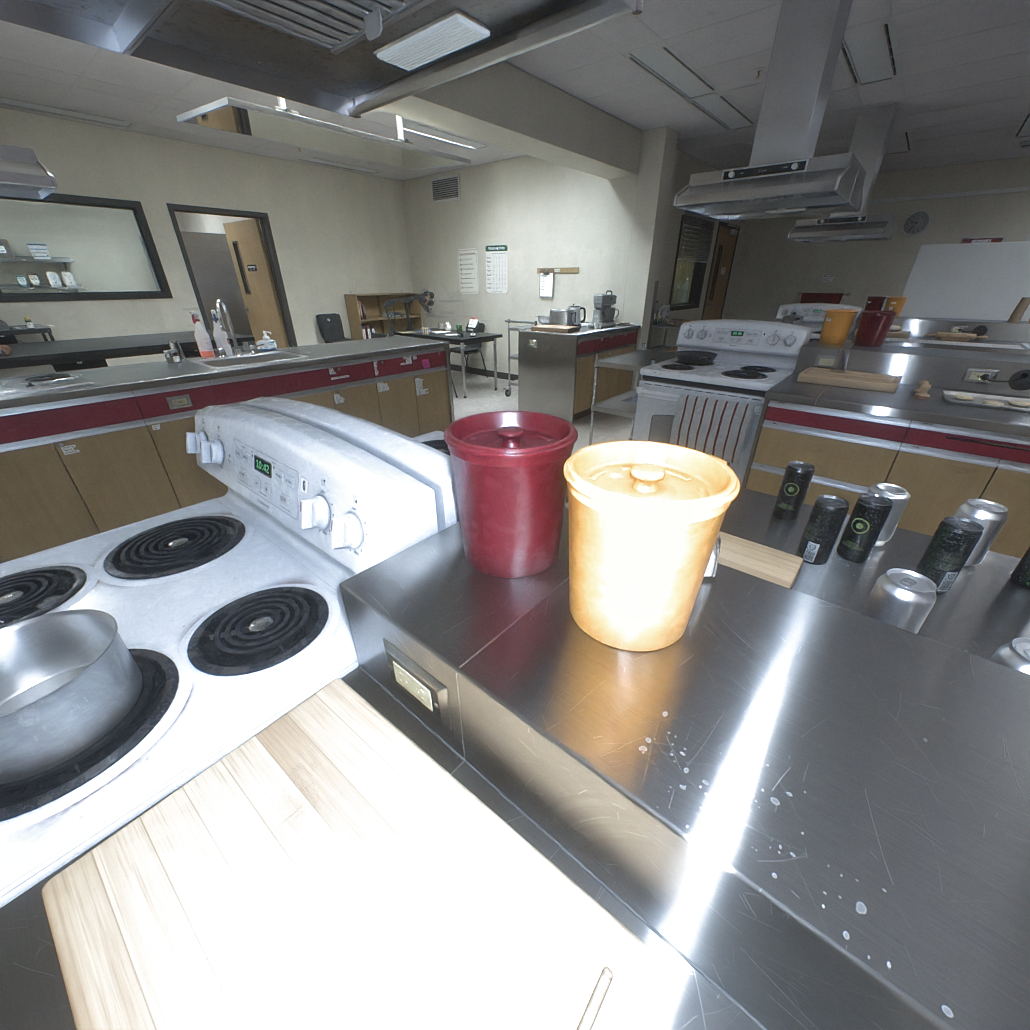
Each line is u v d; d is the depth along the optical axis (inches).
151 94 142.03
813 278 283.49
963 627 27.29
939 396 80.76
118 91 139.75
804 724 14.93
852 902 10.67
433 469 26.81
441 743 20.50
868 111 154.04
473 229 247.22
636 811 12.85
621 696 15.93
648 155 179.47
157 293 198.25
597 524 15.59
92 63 121.48
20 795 19.35
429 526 25.97
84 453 90.24
